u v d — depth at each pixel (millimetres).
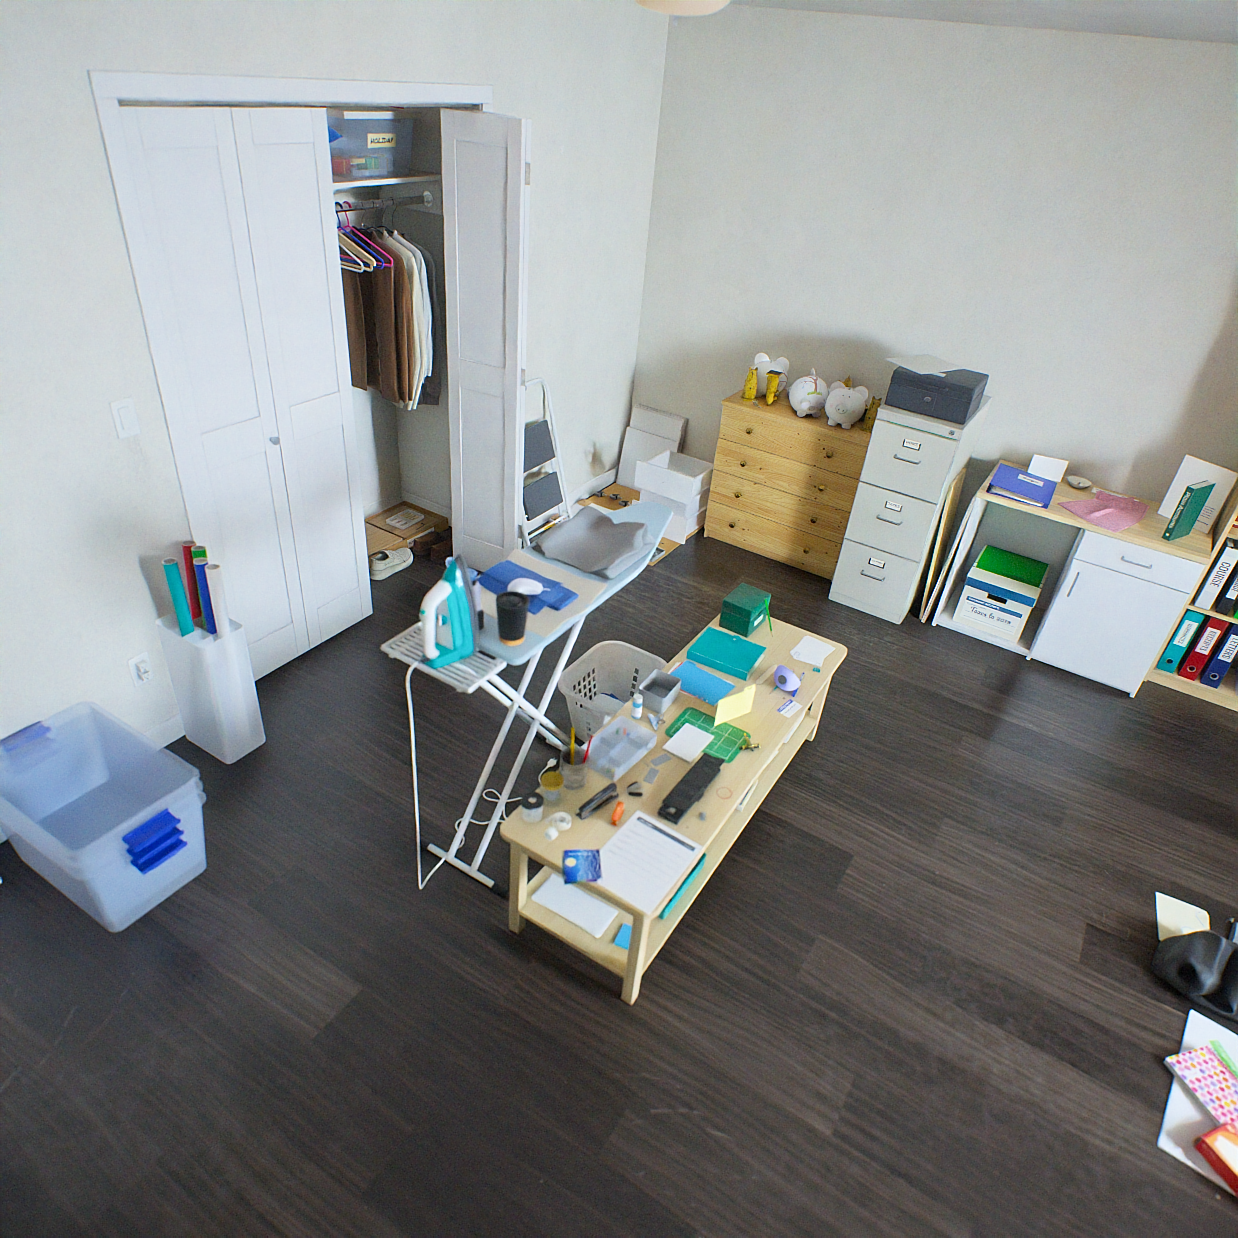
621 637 3944
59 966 2377
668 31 4145
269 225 2775
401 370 3755
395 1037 2294
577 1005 2416
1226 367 3574
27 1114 2058
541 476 4633
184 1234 1885
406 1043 2283
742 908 2742
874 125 3861
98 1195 1932
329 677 3521
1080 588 3792
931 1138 2197
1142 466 3900
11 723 2600
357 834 2854
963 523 3961
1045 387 3966
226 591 3154
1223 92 3208
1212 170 3322
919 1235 2011
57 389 2365
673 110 4298
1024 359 3960
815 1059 2345
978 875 2943
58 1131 2033
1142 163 3424
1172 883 2992
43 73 2075
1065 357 3869
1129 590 3687
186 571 2868
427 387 3973
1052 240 3698
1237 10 2110
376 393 4360
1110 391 3835
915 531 3971
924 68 3667
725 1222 1998
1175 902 2916
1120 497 3912
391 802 2985
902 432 3799
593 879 2222
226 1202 1943
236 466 3002
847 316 4295
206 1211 1925
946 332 4085
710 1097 2235
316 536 3446
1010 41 3474
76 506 2529
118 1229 1882
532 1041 2318
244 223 2692
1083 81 3408
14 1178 1945
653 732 2727
